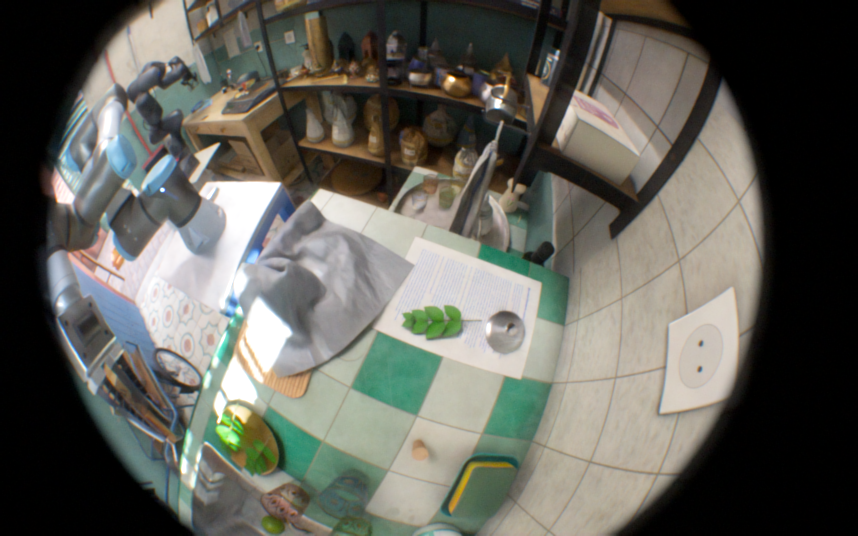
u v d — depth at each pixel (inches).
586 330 9.46
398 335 12.25
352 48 31.81
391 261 14.55
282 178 54.04
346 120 39.13
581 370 8.23
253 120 34.26
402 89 27.20
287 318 10.86
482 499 5.57
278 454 7.46
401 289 13.67
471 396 10.36
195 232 12.94
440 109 36.95
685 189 3.77
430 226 16.05
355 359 11.50
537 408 9.53
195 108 41.91
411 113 45.59
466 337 12.14
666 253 4.87
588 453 4.12
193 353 36.92
